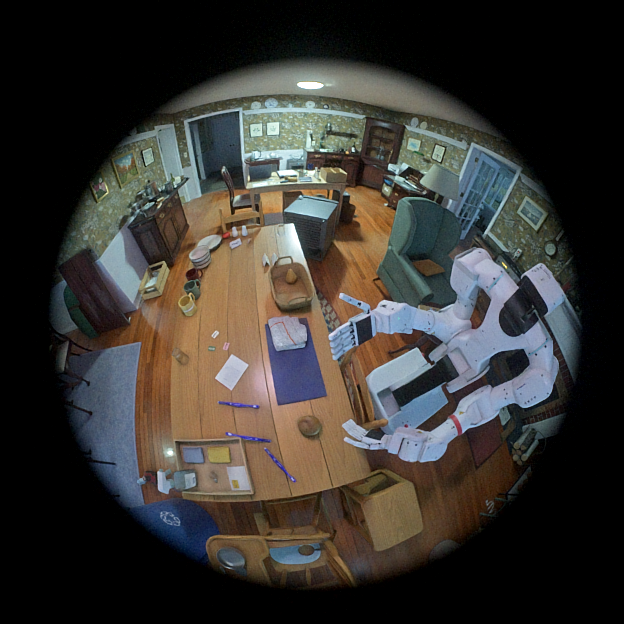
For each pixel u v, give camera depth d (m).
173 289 2.048
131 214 1.557
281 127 2.809
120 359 1.472
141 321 1.767
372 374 1.294
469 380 0.672
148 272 2.019
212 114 2.061
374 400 1.215
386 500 0.660
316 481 0.637
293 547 0.537
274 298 1.001
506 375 1.684
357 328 0.550
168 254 2.101
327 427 0.770
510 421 1.354
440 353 0.748
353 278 2.296
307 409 0.807
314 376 0.886
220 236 1.370
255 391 0.830
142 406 1.285
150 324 1.761
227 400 0.792
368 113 2.676
